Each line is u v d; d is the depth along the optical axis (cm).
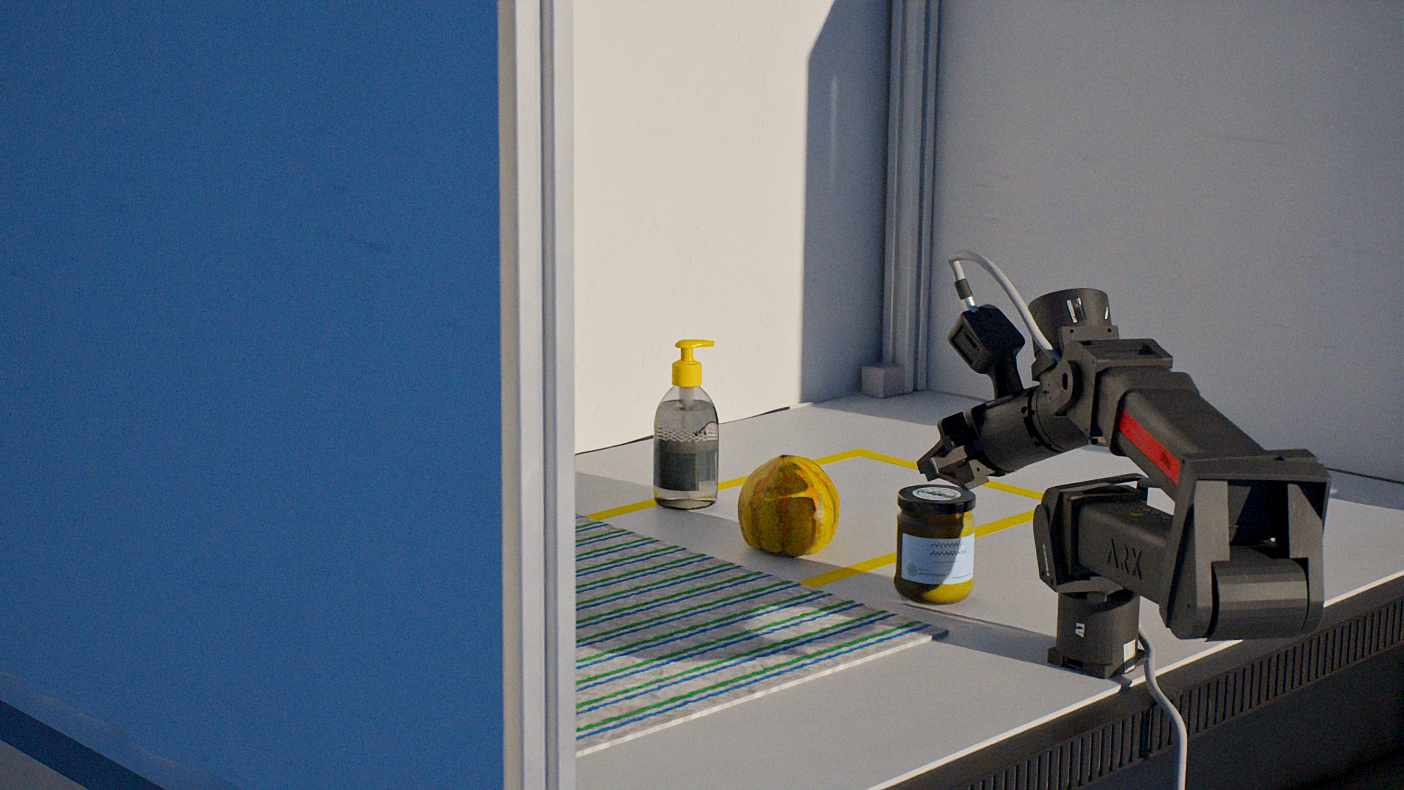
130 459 137.6
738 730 145.7
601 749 142.1
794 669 156.9
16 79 141.8
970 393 254.2
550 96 107.9
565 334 111.0
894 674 157.2
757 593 175.1
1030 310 163.1
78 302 140.5
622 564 183.1
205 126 126.5
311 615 125.3
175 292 131.4
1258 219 222.3
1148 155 231.3
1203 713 158.2
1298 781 366.8
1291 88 217.3
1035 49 239.6
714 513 201.1
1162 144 229.9
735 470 217.6
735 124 233.1
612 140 220.9
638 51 222.0
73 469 144.1
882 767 139.4
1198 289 229.1
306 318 120.9
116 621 143.8
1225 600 130.6
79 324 140.9
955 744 143.5
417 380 114.5
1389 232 212.1
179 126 128.5
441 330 112.7
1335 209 215.6
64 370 142.9
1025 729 147.2
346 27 114.3
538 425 110.7
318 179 118.1
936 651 162.4
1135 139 232.2
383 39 111.5
